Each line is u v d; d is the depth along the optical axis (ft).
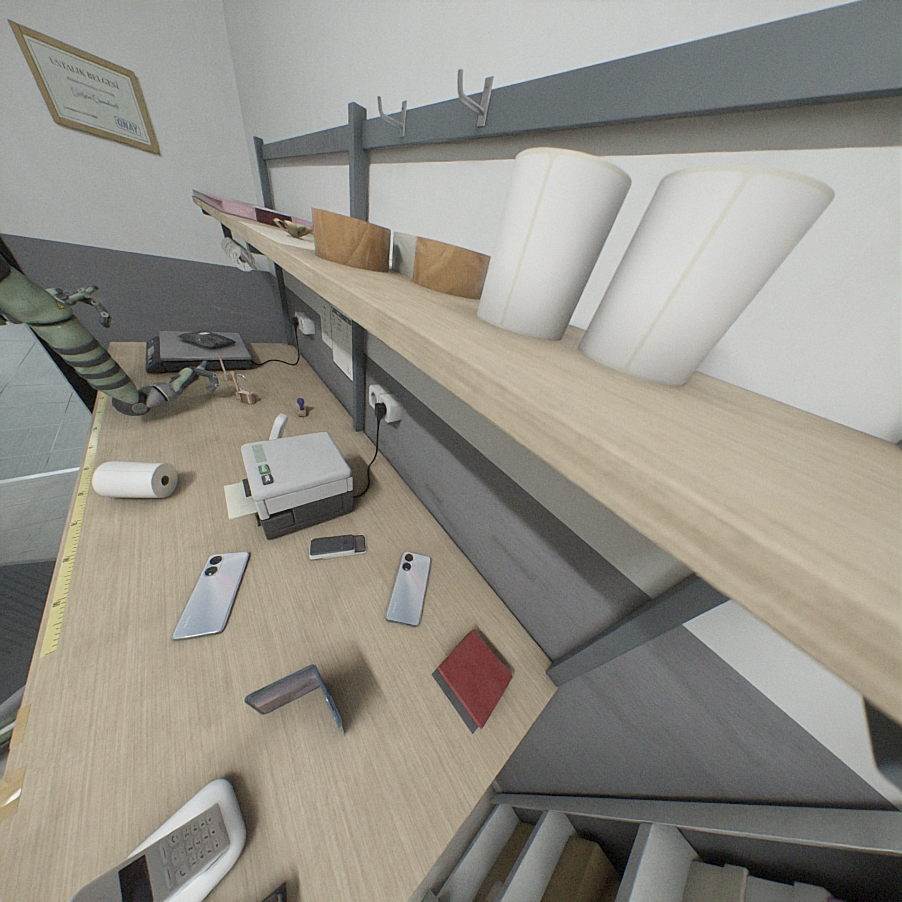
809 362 0.755
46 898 0.933
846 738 0.890
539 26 1.027
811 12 0.591
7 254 3.641
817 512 0.288
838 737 0.904
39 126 3.308
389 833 1.181
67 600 1.560
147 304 4.670
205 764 1.220
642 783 1.576
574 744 1.953
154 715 1.298
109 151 3.663
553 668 1.717
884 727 0.276
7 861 0.967
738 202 0.445
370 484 2.785
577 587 1.570
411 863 1.136
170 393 2.786
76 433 6.106
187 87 3.723
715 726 1.190
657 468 0.288
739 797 1.190
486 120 1.198
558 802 2.150
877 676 0.202
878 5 0.539
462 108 1.270
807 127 0.668
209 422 2.999
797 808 1.003
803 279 0.728
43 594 3.155
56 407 6.585
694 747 1.286
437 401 2.154
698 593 0.993
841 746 0.904
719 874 1.215
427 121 1.441
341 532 2.281
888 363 0.667
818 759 0.957
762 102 0.665
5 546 4.158
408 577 2.071
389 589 1.998
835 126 0.641
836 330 0.710
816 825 0.931
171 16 3.385
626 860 1.849
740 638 1.039
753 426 0.505
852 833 0.855
